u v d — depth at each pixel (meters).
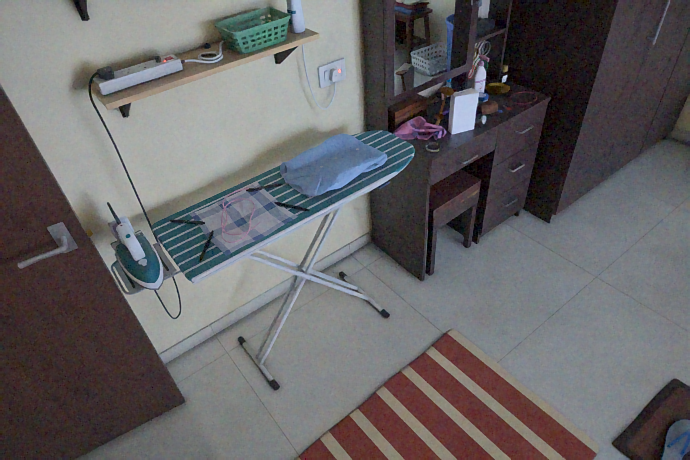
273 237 1.560
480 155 2.157
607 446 1.781
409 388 2.003
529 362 2.068
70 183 1.525
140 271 1.413
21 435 1.666
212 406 2.013
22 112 1.344
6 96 1.097
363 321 2.294
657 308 2.234
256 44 1.494
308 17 1.754
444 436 1.841
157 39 1.469
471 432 1.846
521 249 2.586
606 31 1.996
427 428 1.870
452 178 2.357
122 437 1.936
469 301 2.342
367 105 2.129
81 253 1.402
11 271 1.323
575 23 2.084
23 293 1.378
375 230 2.608
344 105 2.079
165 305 2.022
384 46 1.857
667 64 2.572
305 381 2.072
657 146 3.233
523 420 1.867
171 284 1.985
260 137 1.890
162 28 1.462
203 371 2.145
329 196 1.703
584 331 2.167
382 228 2.535
